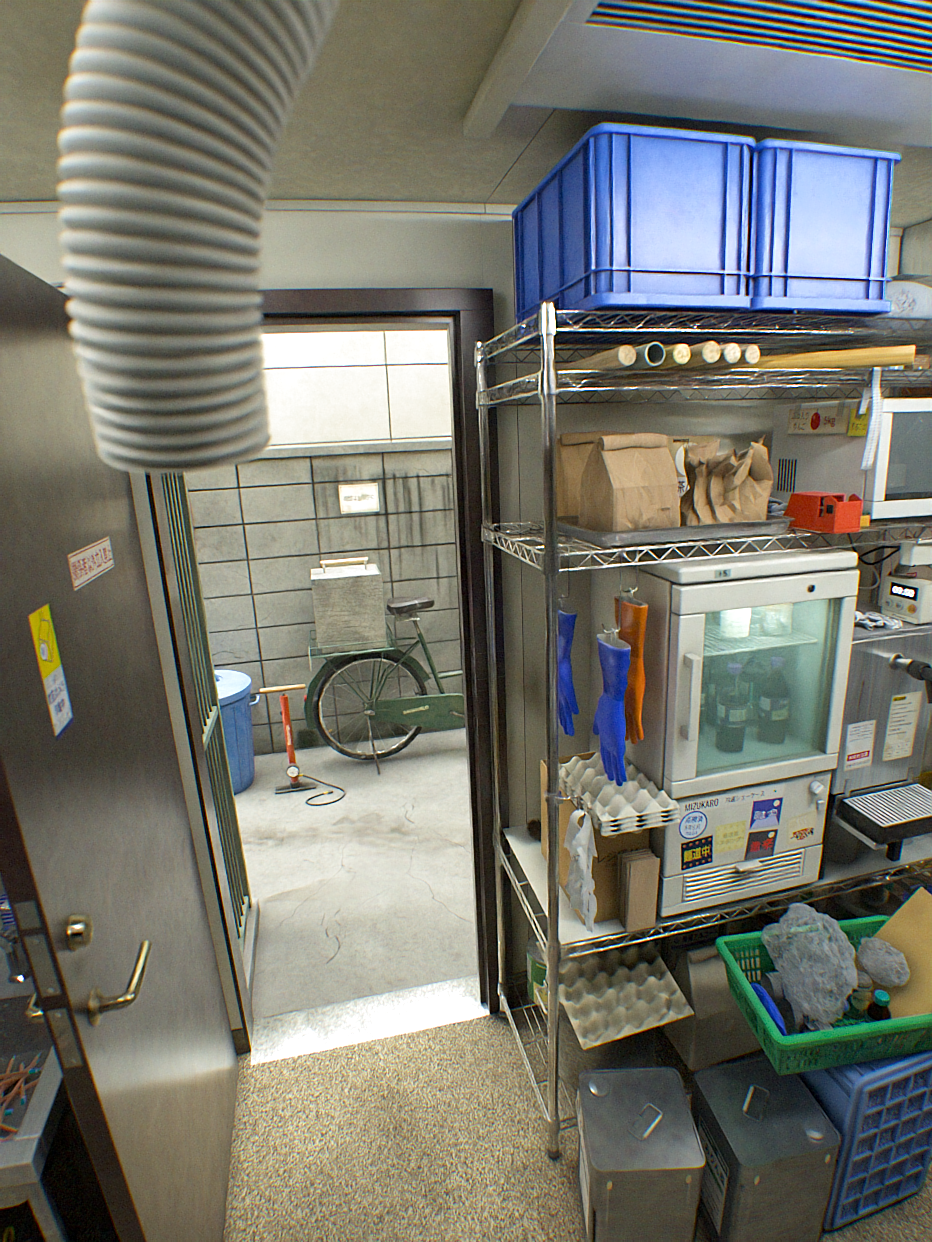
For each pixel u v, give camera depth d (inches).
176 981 55.48
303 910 103.97
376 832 124.58
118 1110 38.98
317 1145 67.38
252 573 147.07
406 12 32.16
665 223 42.98
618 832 53.10
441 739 162.47
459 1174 64.02
